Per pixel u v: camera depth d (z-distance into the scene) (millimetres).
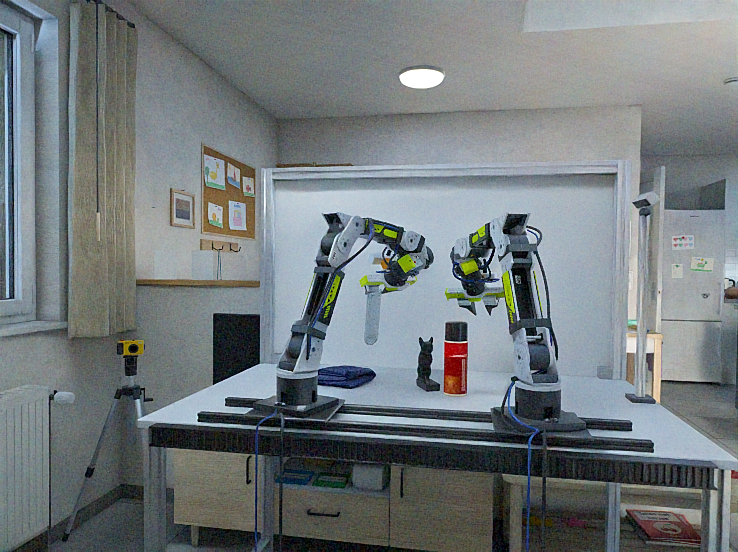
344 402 1301
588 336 1758
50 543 2184
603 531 2122
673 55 3357
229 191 3929
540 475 1024
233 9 2821
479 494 2004
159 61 3040
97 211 2275
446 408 1338
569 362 1771
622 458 1005
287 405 1189
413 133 4688
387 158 4735
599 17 2979
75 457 2438
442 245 1836
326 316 1249
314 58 3471
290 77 3824
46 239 2331
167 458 2715
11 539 1951
